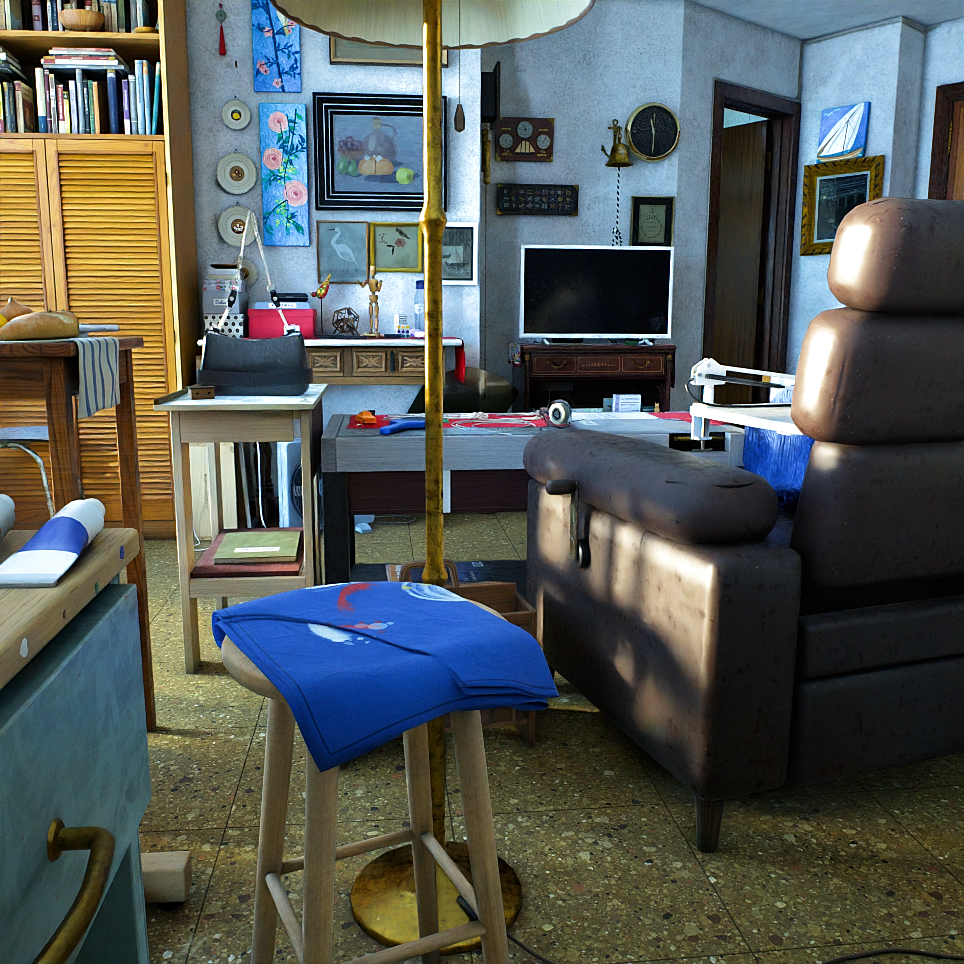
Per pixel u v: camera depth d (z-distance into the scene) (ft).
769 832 5.112
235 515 11.769
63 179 10.907
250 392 7.456
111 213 11.016
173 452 7.031
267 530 8.751
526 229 14.717
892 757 5.106
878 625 4.894
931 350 4.361
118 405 5.915
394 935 4.182
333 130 12.411
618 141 14.293
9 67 10.657
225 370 7.410
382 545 11.552
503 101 14.316
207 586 7.252
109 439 11.519
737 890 4.590
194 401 6.994
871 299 4.238
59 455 4.734
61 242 10.990
